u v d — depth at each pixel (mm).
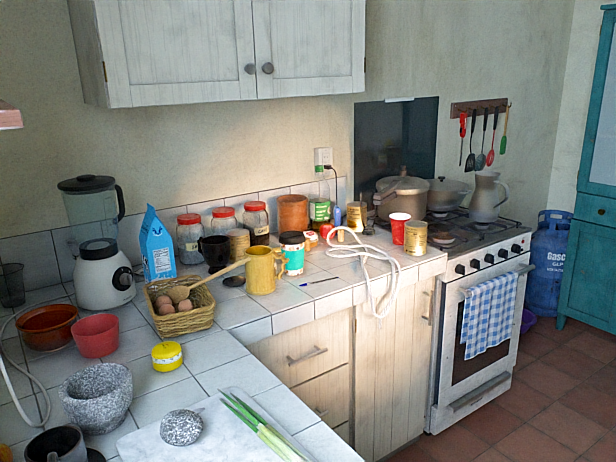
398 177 2107
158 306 1364
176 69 1331
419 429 2012
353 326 1642
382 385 1795
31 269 1526
